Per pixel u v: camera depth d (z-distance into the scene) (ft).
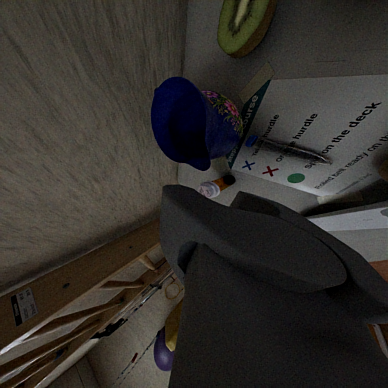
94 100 0.494
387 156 0.391
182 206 0.181
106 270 0.921
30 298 0.731
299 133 0.484
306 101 0.424
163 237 0.294
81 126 0.519
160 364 6.092
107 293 2.263
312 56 0.366
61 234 0.793
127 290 2.655
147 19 0.451
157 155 0.912
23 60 0.345
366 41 0.308
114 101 0.539
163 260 3.333
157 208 1.446
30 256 0.745
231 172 0.788
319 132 0.449
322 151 0.475
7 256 0.655
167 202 0.223
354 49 0.323
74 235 0.870
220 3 0.411
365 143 0.402
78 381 5.585
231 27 0.361
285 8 0.347
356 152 0.425
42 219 0.654
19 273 0.769
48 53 0.364
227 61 0.486
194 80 0.598
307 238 0.166
